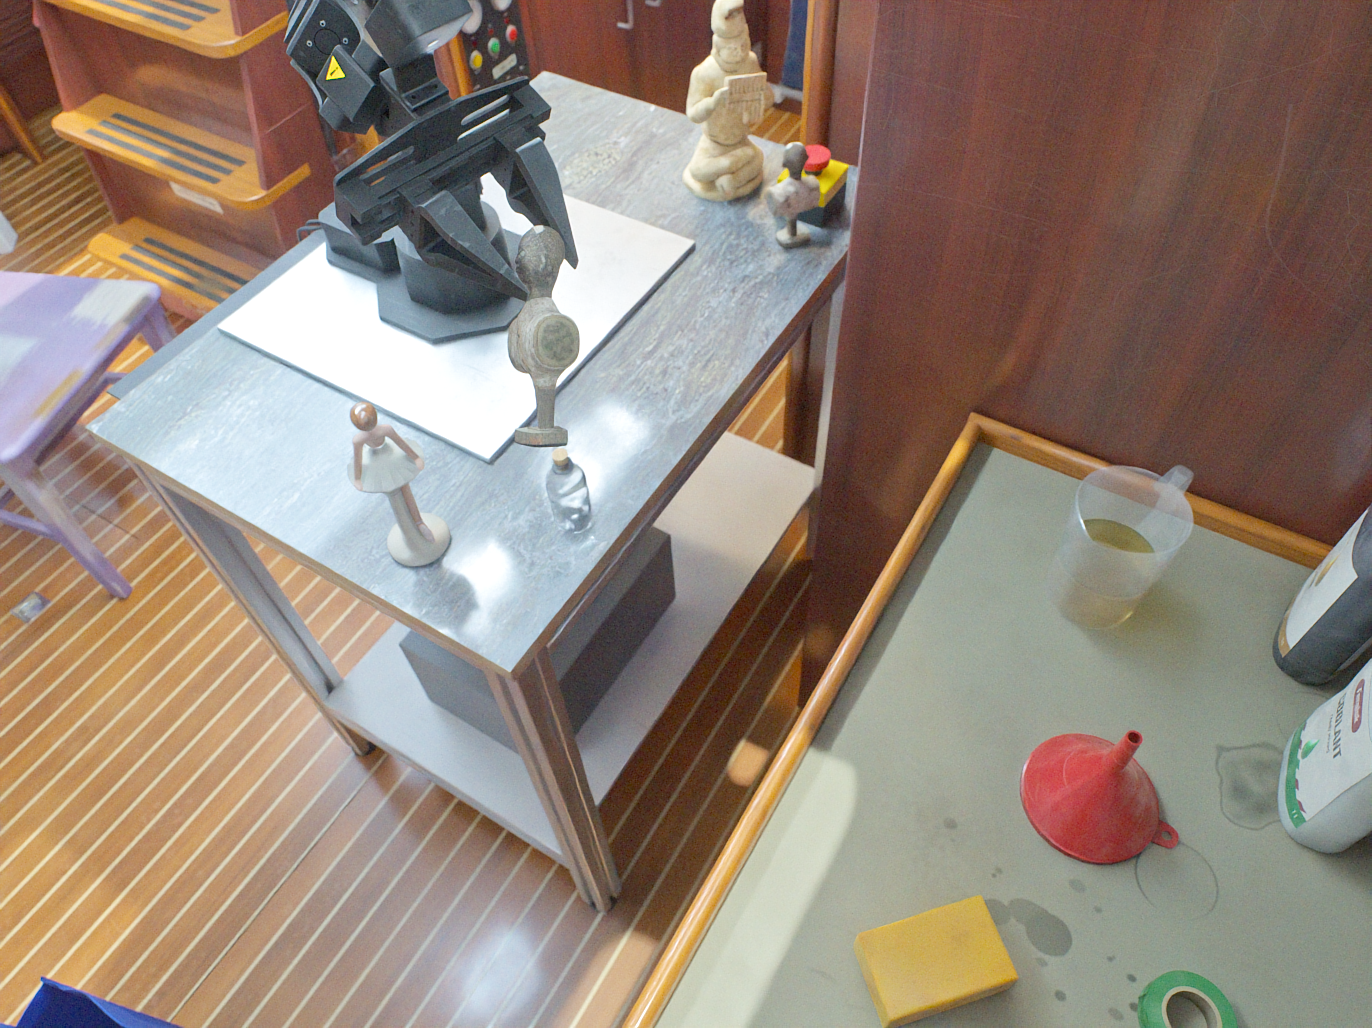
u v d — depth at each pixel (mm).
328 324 1163
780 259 1221
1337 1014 709
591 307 1166
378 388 1096
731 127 1258
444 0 525
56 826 1716
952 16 765
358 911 1611
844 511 1300
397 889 1631
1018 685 875
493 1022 1505
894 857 788
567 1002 1518
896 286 985
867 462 1204
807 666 1671
